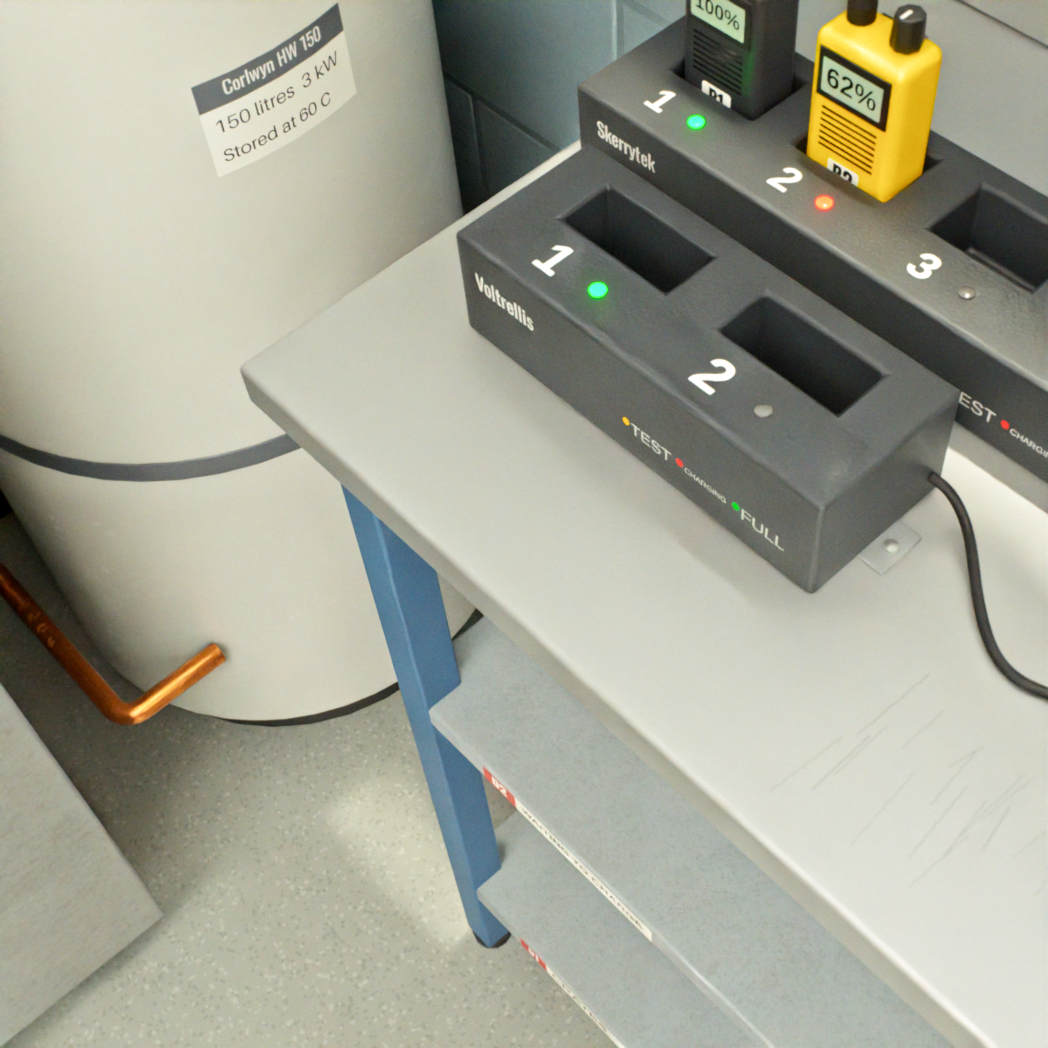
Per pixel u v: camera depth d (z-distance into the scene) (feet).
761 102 2.746
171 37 3.123
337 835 5.291
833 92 2.553
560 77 4.737
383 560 3.160
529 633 2.402
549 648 2.378
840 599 2.388
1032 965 2.041
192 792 5.423
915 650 2.327
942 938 2.070
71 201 3.365
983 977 2.037
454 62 5.176
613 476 2.555
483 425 2.637
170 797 5.418
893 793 2.196
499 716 3.651
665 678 2.329
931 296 2.468
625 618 2.395
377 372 2.724
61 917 4.433
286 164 3.518
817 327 2.409
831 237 2.559
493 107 5.176
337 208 3.723
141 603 4.756
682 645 2.360
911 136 2.549
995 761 2.213
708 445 2.347
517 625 2.418
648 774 3.538
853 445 2.265
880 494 2.327
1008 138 2.957
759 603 2.394
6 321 3.709
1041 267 2.618
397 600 3.278
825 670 2.318
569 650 2.369
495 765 3.578
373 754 5.460
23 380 3.900
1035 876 2.111
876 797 2.194
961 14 3.180
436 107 4.036
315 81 3.431
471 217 2.934
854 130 2.575
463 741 3.622
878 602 2.380
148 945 5.109
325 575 4.703
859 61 2.471
